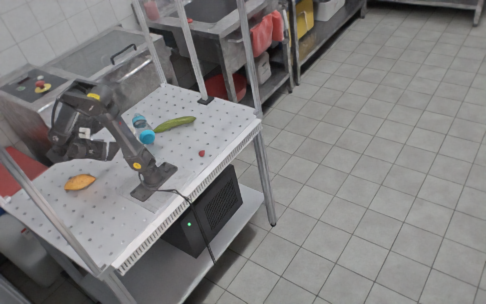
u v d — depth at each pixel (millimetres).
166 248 1891
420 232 2012
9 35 1922
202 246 1830
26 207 1418
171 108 1767
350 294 1821
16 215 1394
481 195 2128
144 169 1323
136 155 1278
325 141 2642
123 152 1278
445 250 1917
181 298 1682
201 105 1749
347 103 2923
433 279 1816
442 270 1843
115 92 1943
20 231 1834
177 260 1830
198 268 1781
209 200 1759
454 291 1761
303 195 2314
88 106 1136
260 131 1712
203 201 1722
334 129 2722
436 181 2246
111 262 1181
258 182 2447
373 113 2790
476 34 3392
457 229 1994
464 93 2809
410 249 1948
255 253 2063
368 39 3606
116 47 2296
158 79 2154
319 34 3393
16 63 1988
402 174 2323
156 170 1353
